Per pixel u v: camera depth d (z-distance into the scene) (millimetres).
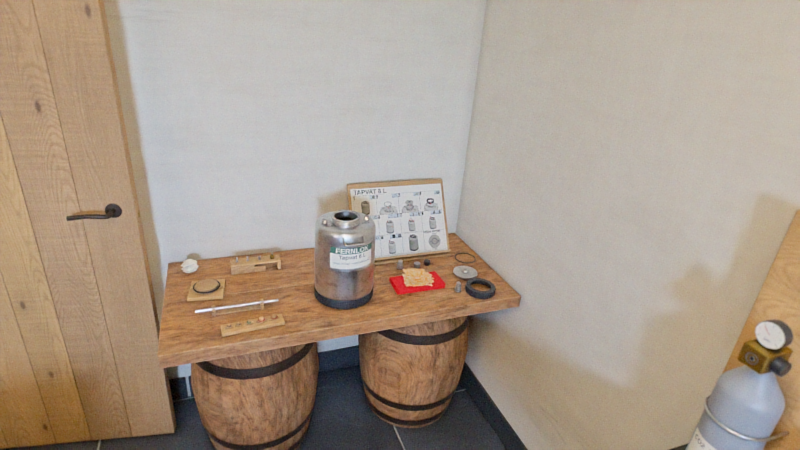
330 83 1845
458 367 2040
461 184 2250
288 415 1805
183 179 1805
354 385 2348
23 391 1804
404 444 2051
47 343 1737
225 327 1536
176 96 1679
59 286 1653
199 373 1718
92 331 1748
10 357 1735
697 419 1198
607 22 1355
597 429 1538
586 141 1472
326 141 1936
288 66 1766
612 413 1470
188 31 1610
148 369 1860
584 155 1485
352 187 2000
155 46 1595
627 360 1395
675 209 1204
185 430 2043
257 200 1939
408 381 1959
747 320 997
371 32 1818
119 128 1471
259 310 1659
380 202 2037
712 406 971
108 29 1531
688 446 1045
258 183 1911
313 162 1954
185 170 1794
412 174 2137
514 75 1789
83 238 1596
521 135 1781
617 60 1333
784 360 863
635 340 1361
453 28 1922
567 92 1531
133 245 1637
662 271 1256
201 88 1696
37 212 1534
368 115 1951
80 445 1944
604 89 1387
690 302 1188
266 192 1938
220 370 1659
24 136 1434
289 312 1660
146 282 1704
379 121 1978
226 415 1721
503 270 1979
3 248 1564
